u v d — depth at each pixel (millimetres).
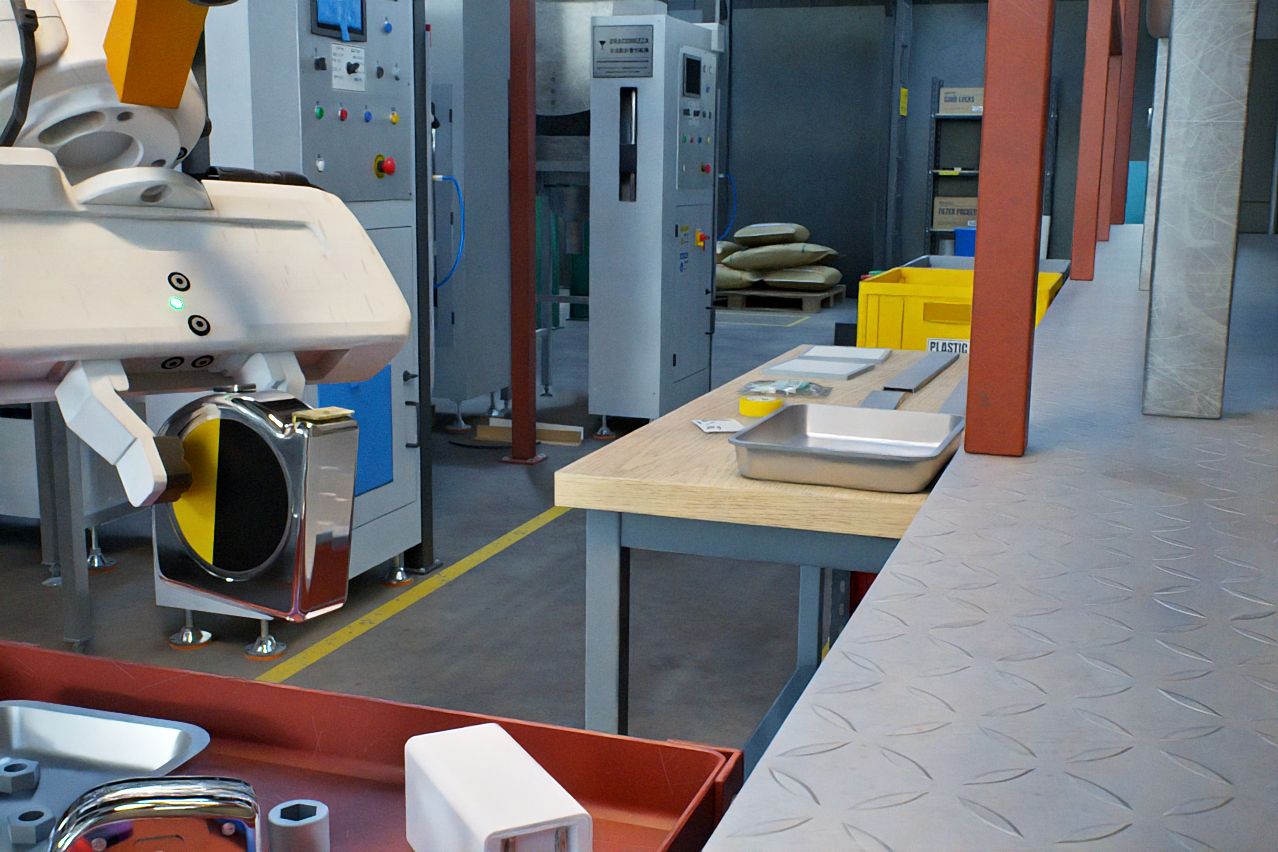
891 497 1351
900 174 11219
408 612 3468
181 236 504
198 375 512
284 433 452
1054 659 558
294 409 466
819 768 454
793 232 10788
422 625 3372
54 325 446
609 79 5426
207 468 468
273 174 568
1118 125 5077
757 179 12095
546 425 5739
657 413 5594
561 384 7087
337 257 548
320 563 460
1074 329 1720
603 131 5469
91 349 453
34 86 482
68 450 2978
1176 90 1071
